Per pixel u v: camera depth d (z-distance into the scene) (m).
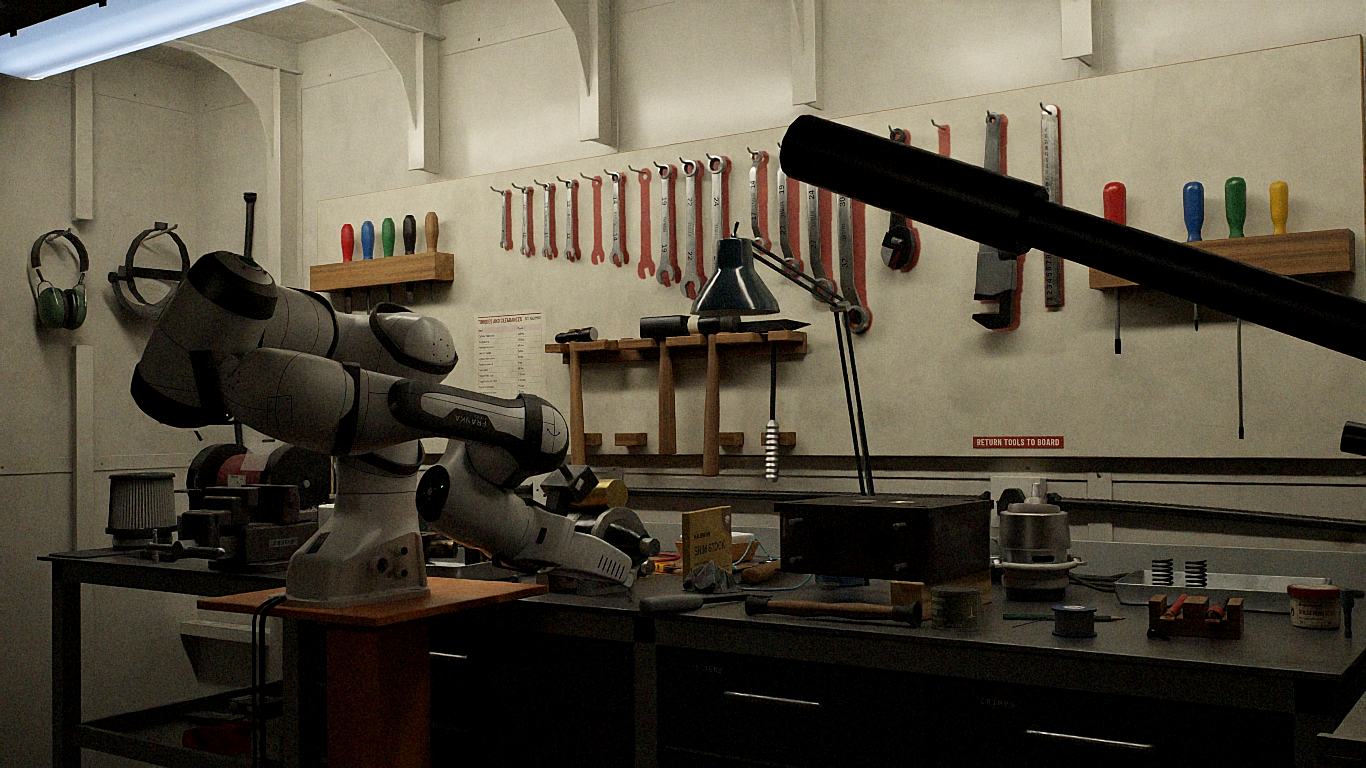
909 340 2.299
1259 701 1.359
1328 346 0.471
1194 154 2.028
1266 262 1.912
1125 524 2.104
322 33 3.198
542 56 2.821
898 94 2.341
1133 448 2.076
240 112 3.412
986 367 2.217
